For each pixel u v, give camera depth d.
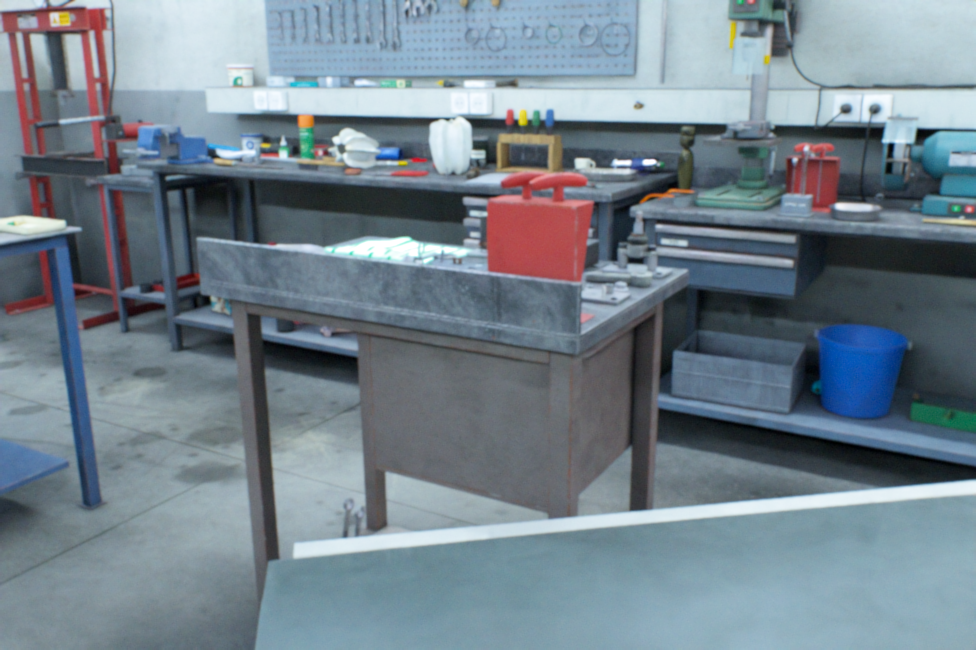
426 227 4.163
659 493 2.813
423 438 1.650
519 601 1.096
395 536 1.322
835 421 2.921
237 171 3.721
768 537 1.262
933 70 2.983
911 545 1.221
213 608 2.223
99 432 3.322
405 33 3.947
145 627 2.148
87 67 4.526
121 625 2.157
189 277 4.790
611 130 3.597
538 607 1.082
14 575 2.376
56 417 3.471
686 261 2.954
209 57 4.588
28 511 2.724
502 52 3.734
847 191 3.194
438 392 1.607
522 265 1.397
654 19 3.406
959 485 1.472
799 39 3.167
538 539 1.270
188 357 4.196
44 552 2.489
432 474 1.660
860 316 3.287
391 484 2.887
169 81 4.772
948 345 3.161
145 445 3.203
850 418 2.946
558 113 3.501
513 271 1.408
